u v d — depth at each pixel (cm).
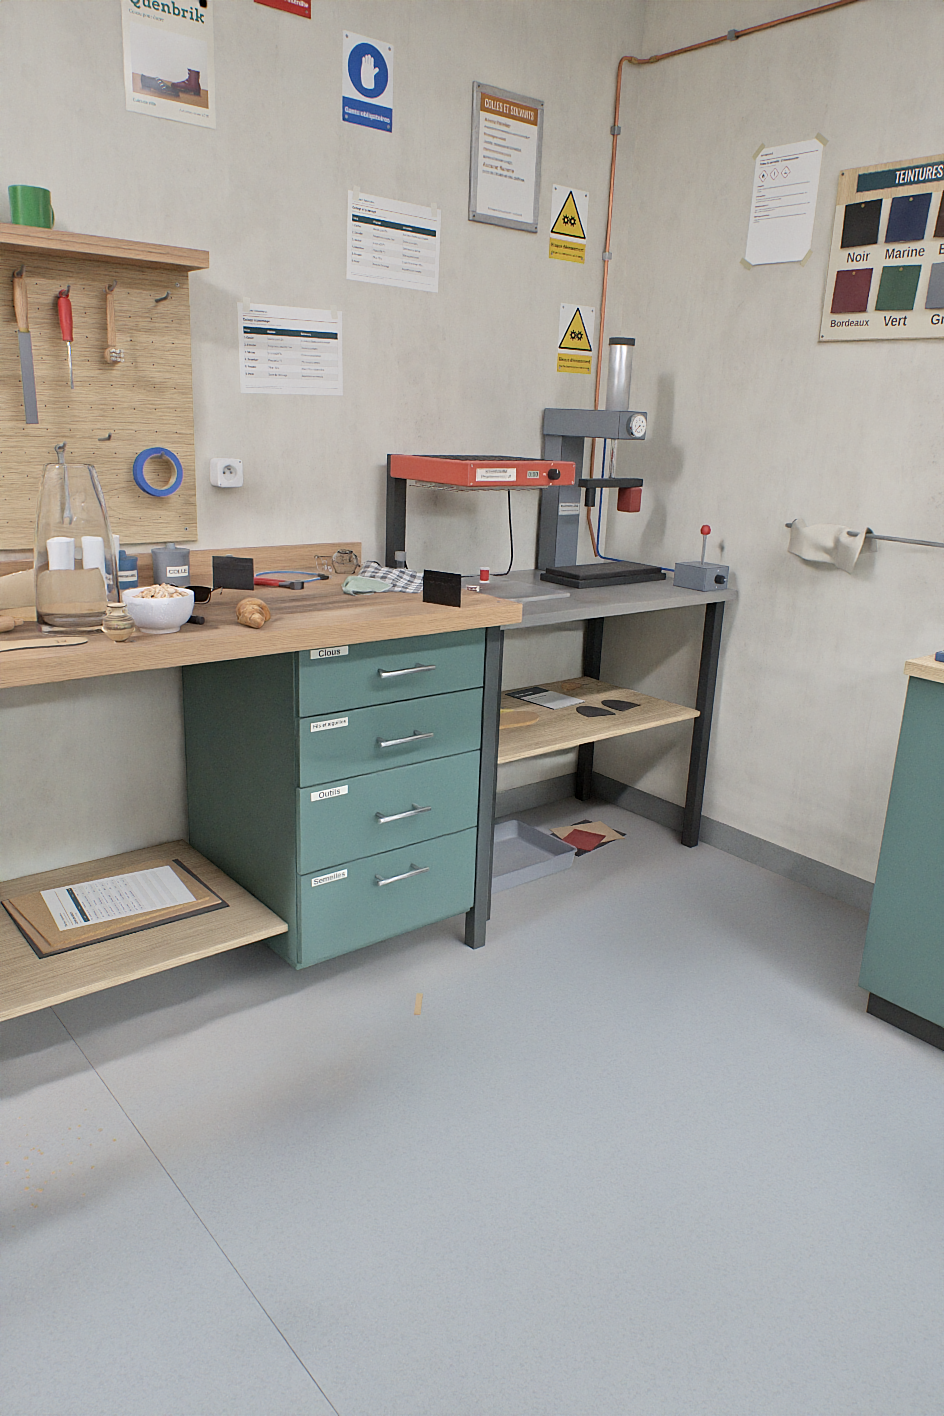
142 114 222.3
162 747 262.3
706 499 311.5
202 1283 157.9
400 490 278.2
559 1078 210.8
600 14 292.4
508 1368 146.0
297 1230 169.0
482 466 252.4
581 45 290.9
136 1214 170.8
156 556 234.0
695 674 325.0
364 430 277.0
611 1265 164.6
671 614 329.0
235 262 243.3
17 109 207.1
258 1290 157.1
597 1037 225.3
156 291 231.7
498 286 293.3
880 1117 202.7
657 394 320.1
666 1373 146.2
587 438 330.0
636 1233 171.3
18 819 243.2
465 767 242.5
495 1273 162.1
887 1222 175.8
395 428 283.1
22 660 166.7
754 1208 177.8
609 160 307.7
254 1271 160.6
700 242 299.3
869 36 251.9
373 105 255.5
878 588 272.2
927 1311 158.2
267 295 250.4
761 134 278.8
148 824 265.1
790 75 269.6
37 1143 186.1
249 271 246.0
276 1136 190.6
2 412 217.7
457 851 247.6
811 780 297.4
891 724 275.2
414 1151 188.2
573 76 291.8
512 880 293.4
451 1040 222.0
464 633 232.0
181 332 237.6
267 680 217.5
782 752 303.8
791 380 283.0
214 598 225.0
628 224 318.7
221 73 230.6
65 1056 211.0
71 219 218.5
